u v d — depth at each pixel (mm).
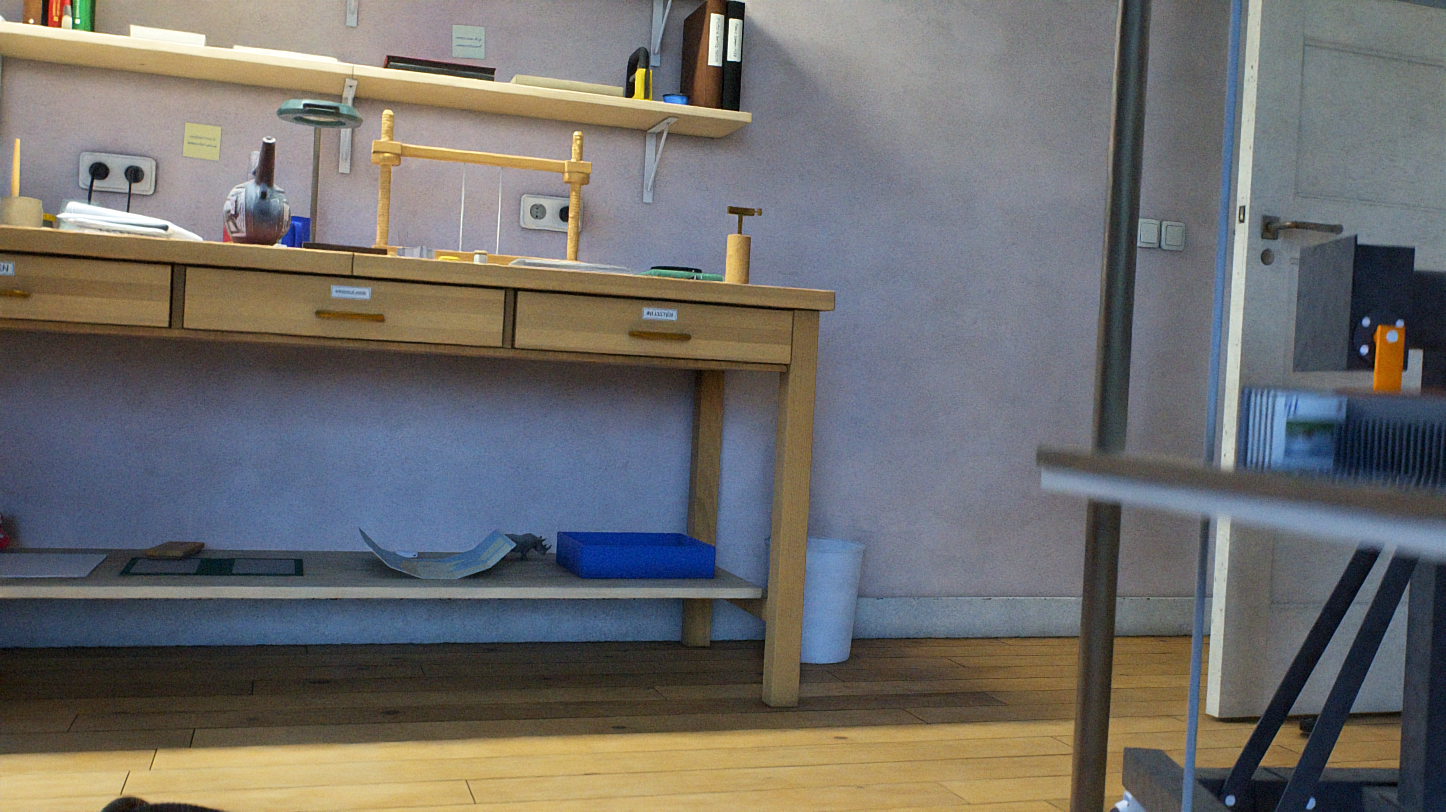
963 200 3571
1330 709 1679
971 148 3574
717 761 2303
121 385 2936
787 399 2697
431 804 1996
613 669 2982
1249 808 1844
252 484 3029
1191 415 3823
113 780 2027
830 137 3445
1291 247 2802
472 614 3178
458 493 3176
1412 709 1749
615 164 3269
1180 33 3769
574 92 2979
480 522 3194
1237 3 911
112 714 2393
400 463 3131
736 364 2672
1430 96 2922
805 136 3423
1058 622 3687
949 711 2758
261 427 3031
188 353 2977
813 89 3426
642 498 3319
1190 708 928
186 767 2110
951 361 3576
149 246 2283
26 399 2878
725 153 3357
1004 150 3605
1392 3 2867
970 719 2699
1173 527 3817
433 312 2459
